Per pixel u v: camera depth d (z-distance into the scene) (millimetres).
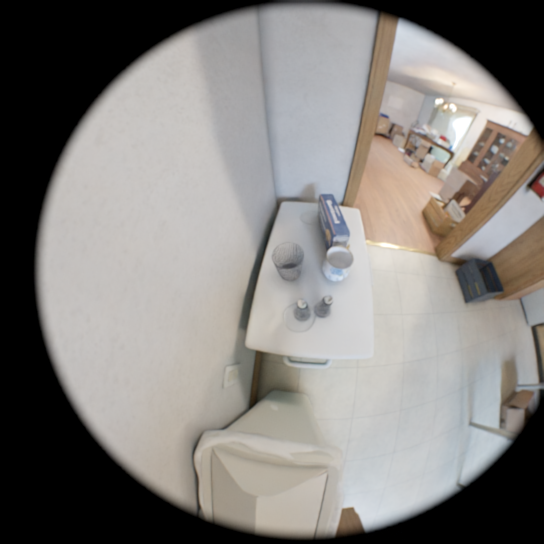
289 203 635
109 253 70
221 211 289
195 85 81
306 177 612
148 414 74
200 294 248
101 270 61
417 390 538
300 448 149
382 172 1755
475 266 707
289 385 601
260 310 406
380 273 918
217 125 176
